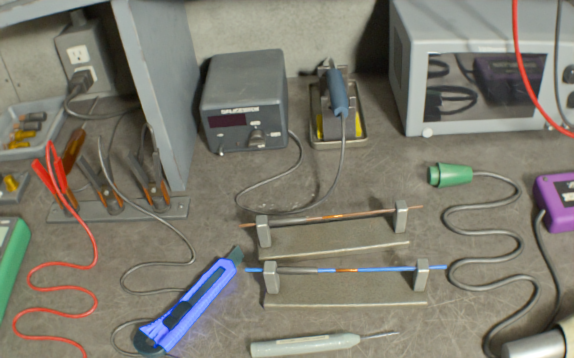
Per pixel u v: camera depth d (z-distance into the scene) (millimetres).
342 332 460
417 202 572
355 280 489
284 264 529
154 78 522
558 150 606
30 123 757
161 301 507
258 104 612
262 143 627
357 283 486
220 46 764
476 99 593
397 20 612
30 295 521
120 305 506
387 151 643
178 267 539
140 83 511
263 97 614
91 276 538
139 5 474
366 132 654
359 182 607
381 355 435
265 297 487
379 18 723
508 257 487
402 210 501
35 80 800
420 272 444
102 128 753
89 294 519
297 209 586
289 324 473
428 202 570
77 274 542
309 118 688
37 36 737
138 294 512
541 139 627
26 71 785
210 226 580
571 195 506
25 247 565
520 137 635
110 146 711
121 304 507
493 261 488
